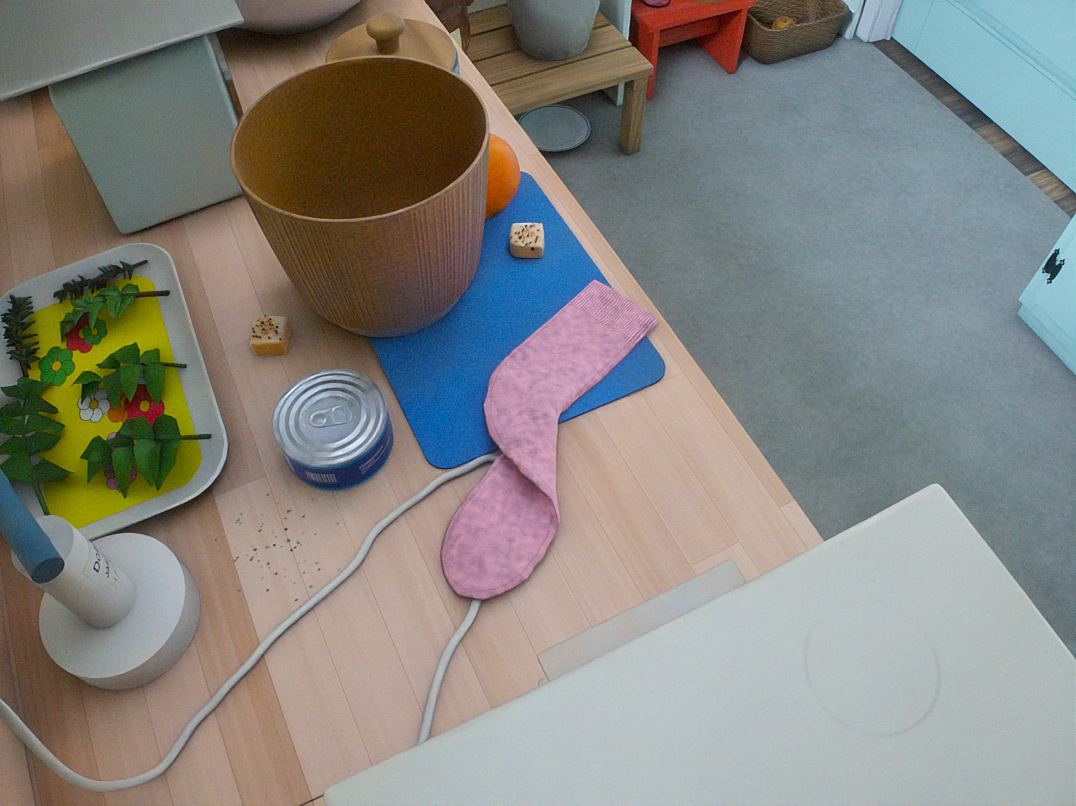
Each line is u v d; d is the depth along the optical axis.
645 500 0.620
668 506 0.617
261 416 0.661
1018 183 2.106
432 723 0.531
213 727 0.528
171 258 0.730
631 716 0.287
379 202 0.753
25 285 0.717
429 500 0.620
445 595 0.579
